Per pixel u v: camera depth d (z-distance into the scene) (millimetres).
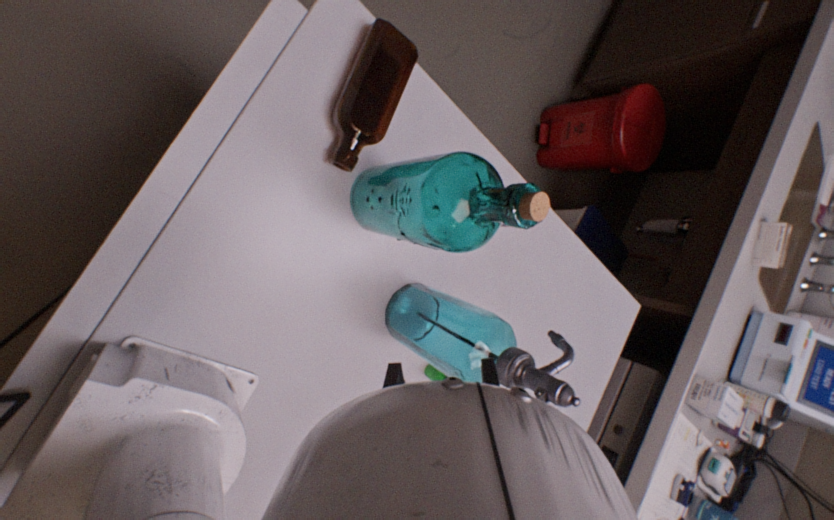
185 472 234
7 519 240
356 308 438
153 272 324
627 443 862
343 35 381
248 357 379
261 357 386
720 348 860
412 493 54
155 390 274
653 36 1430
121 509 203
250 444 394
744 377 881
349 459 63
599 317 737
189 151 327
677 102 1468
